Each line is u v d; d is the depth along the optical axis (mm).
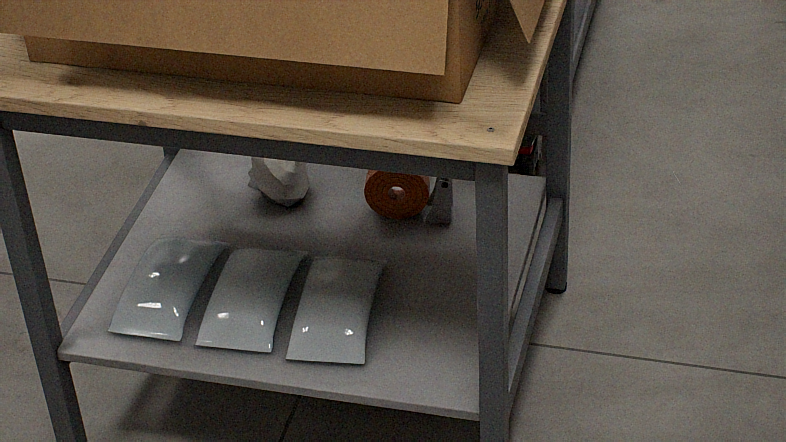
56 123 1739
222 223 2169
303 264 2089
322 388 1900
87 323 2017
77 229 2495
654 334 2232
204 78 1714
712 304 2277
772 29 2865
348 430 2112
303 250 2113
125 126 1717
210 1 1584
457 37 1597
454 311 1999
